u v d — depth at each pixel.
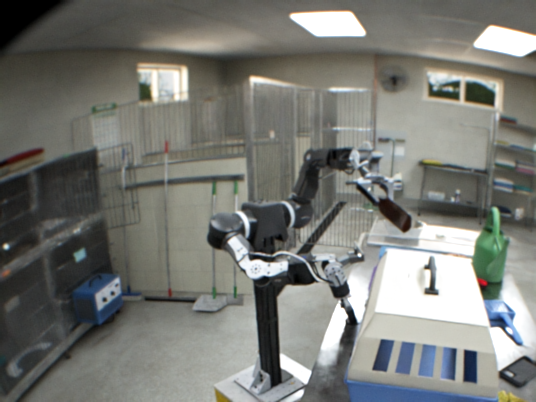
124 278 3.769
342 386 1.100
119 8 1.716
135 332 3.161
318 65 5.248
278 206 1.351
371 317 0.833
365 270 1.730
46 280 2.418
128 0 1.607
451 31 2.961
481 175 5.424
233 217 1.292
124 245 3.392
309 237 4.969
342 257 1.219
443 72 5.028
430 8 2.266
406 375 0.855
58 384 2.618
